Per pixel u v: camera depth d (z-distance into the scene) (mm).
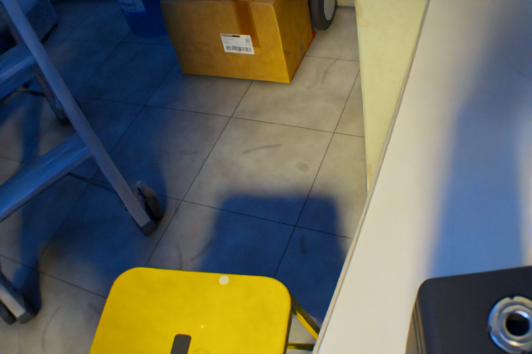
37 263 1341
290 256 1216
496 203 216
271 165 1411
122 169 1512
